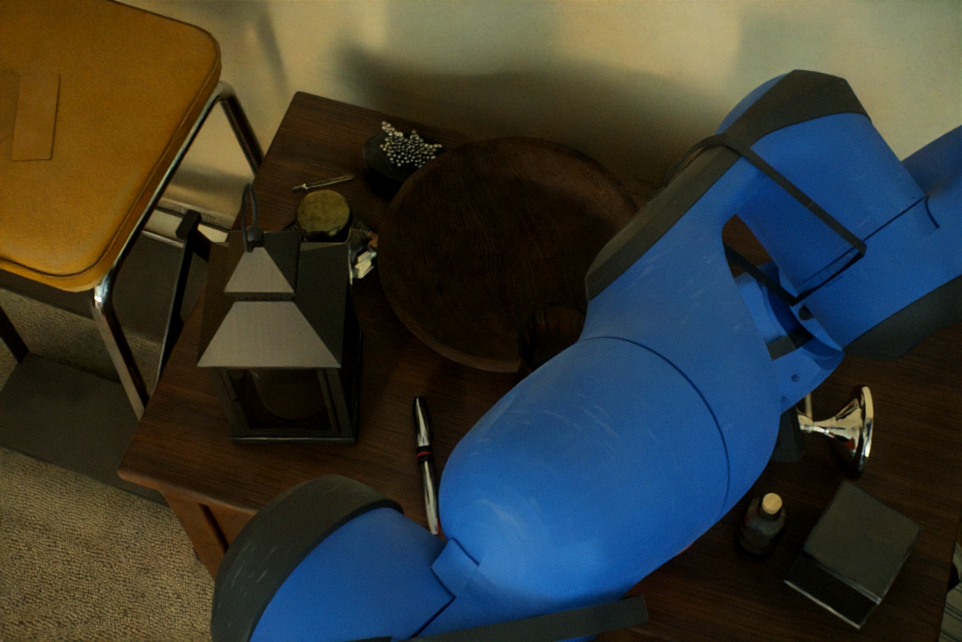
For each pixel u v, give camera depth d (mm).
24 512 1889
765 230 864
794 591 1257
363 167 1469
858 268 832
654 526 628
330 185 1458
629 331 682
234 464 1316
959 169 868
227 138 1824
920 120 1386
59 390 1916
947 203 847
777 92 845
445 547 636
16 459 1924
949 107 1357
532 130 1601
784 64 1377
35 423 1894
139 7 1633
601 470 612
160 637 1810
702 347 677
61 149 1370
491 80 1544
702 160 792
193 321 1386
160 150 1389
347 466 1315
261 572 641
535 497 603
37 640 1809
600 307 729
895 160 855
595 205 1391
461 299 1377
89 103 1395
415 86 1598
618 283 728
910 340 844
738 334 699
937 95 1348
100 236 1335
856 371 1357
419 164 1434
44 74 1412
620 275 730
